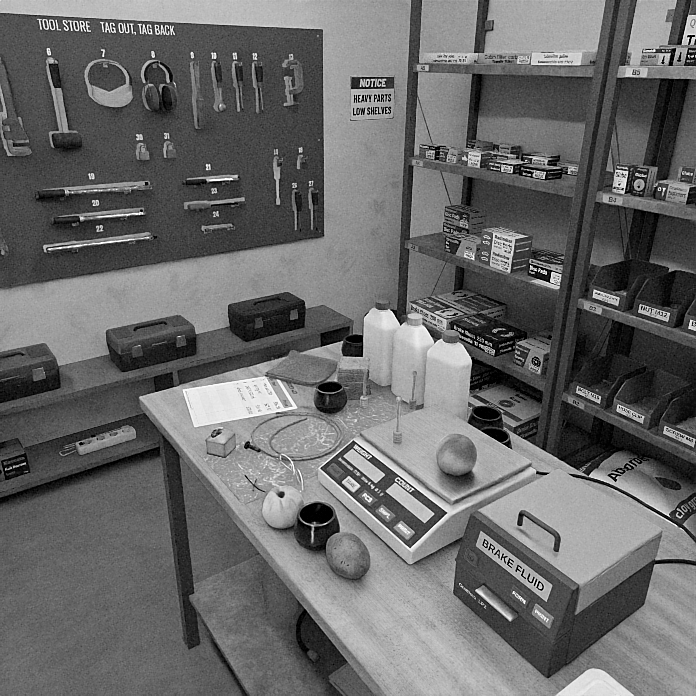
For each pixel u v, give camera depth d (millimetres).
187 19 2718
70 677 1975
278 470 1424
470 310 3210
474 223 3102
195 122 2863
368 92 3351
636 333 2750
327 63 3161
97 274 2857
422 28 3358
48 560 2424
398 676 958
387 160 3573
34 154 2541
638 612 1076
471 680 953
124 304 2975
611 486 1383
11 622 2163
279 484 1378
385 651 997
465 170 2740
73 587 2302
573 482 1125
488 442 1352
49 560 2424
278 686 1705
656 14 2394
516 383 3387
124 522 2620
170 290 3083
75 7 2473
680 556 1198
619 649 1008
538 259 2632
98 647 2073
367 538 1228
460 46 3178
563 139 2824
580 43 2661
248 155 3062
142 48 2638
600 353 2920
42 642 2091
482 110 3155
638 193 2174
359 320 3857
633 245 2627
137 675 1981
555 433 2664
